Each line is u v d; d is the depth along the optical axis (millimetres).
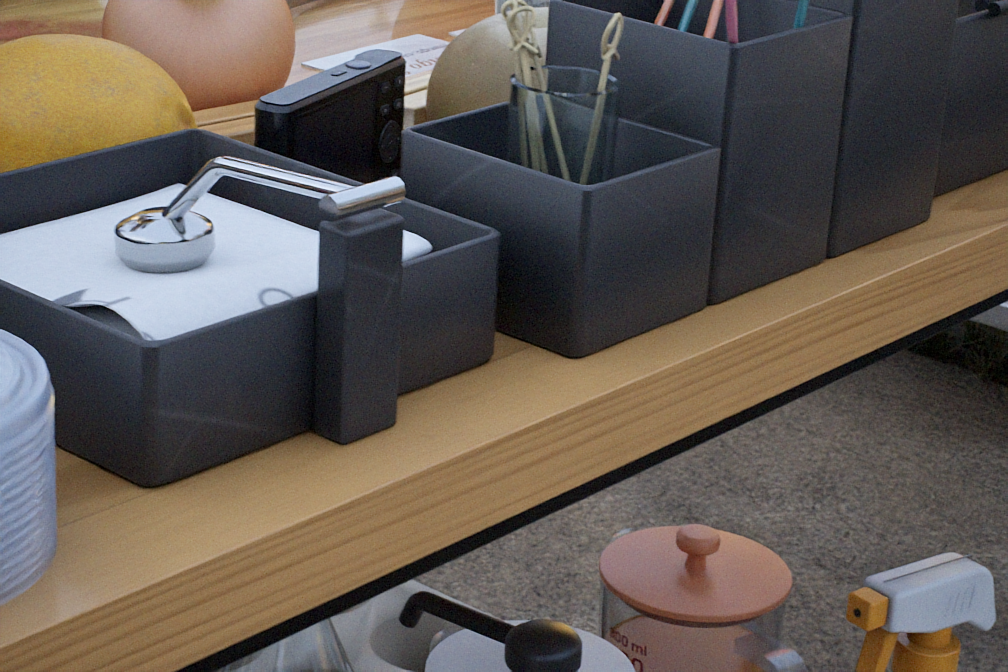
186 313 668
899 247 875
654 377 746
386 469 665
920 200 896
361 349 670
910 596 1119
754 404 800
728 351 777
